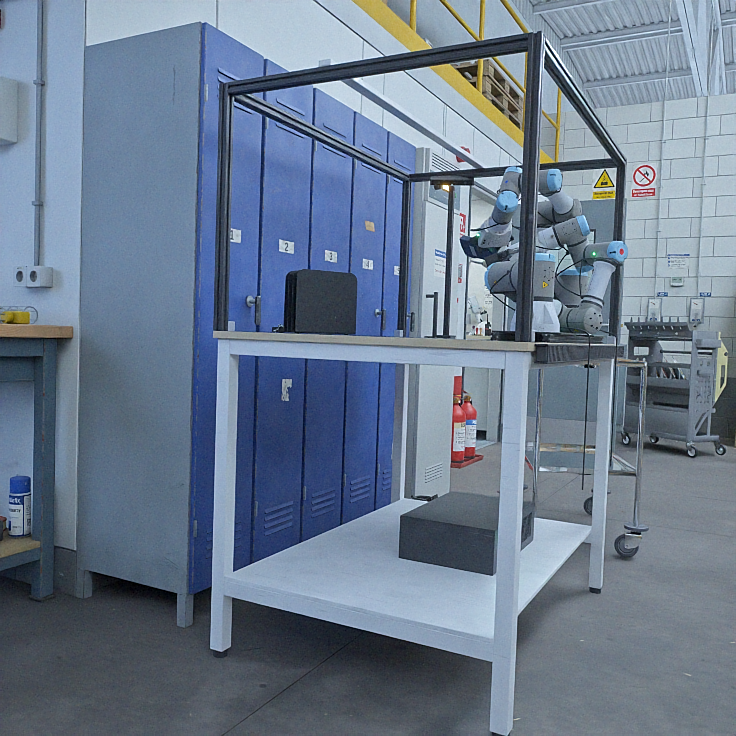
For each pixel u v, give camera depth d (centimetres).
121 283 228.9
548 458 346.4
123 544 231.2
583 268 218.1
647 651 215.0
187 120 214.8
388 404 330.2
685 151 737.2
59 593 244.8
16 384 253.6
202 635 215.3
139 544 227.9
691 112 733.8
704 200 730.1
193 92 213.5
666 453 607.9
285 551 223.2
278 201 247.1
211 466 223.4
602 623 235.2
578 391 605.3
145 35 221.7
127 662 196.3
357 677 192.3
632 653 213.2
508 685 162.2
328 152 273.7
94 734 161.3
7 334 217.4
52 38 241.0
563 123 793.4
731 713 180.3
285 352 187.9
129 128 225.7
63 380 242.4
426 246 347.2
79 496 240.1
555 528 261.8
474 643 165.7
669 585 274.6
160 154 220.0
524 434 162.3
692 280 737.0
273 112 211.9
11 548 227.9
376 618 177.3
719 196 724.1
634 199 761.1
